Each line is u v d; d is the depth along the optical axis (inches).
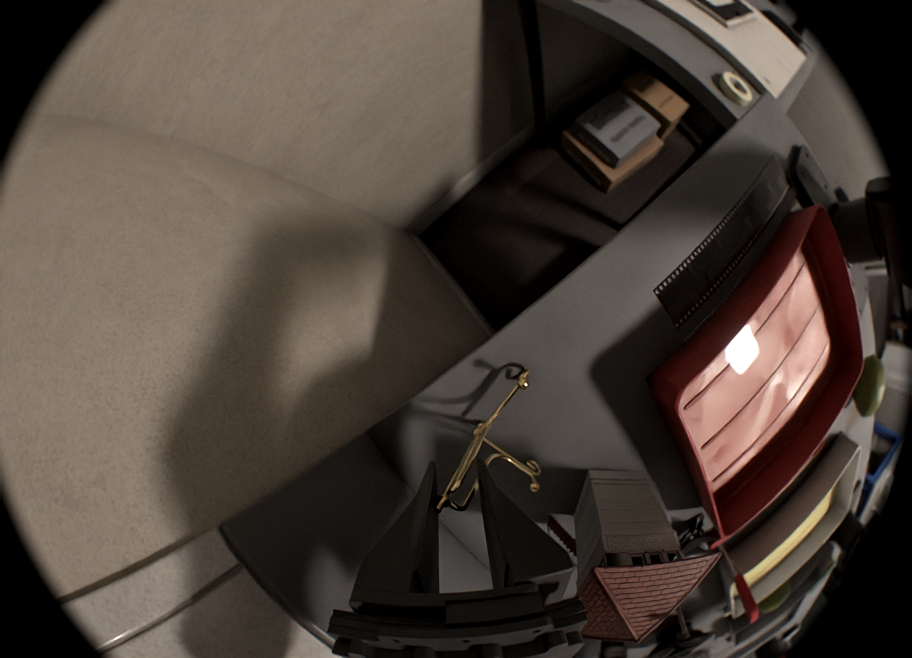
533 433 7.45
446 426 8.37
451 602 2.12
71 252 2.46
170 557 2.24
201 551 2.98
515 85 24.36
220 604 2.33
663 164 29.94
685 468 5.72
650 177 31.31
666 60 6.59
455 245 43.80
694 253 5.33
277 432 7.27
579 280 6.67
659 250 5.75
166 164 7.72
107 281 3.87
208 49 5.50
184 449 4.39
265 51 8.42
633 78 22.94
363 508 6.97
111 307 3.86
